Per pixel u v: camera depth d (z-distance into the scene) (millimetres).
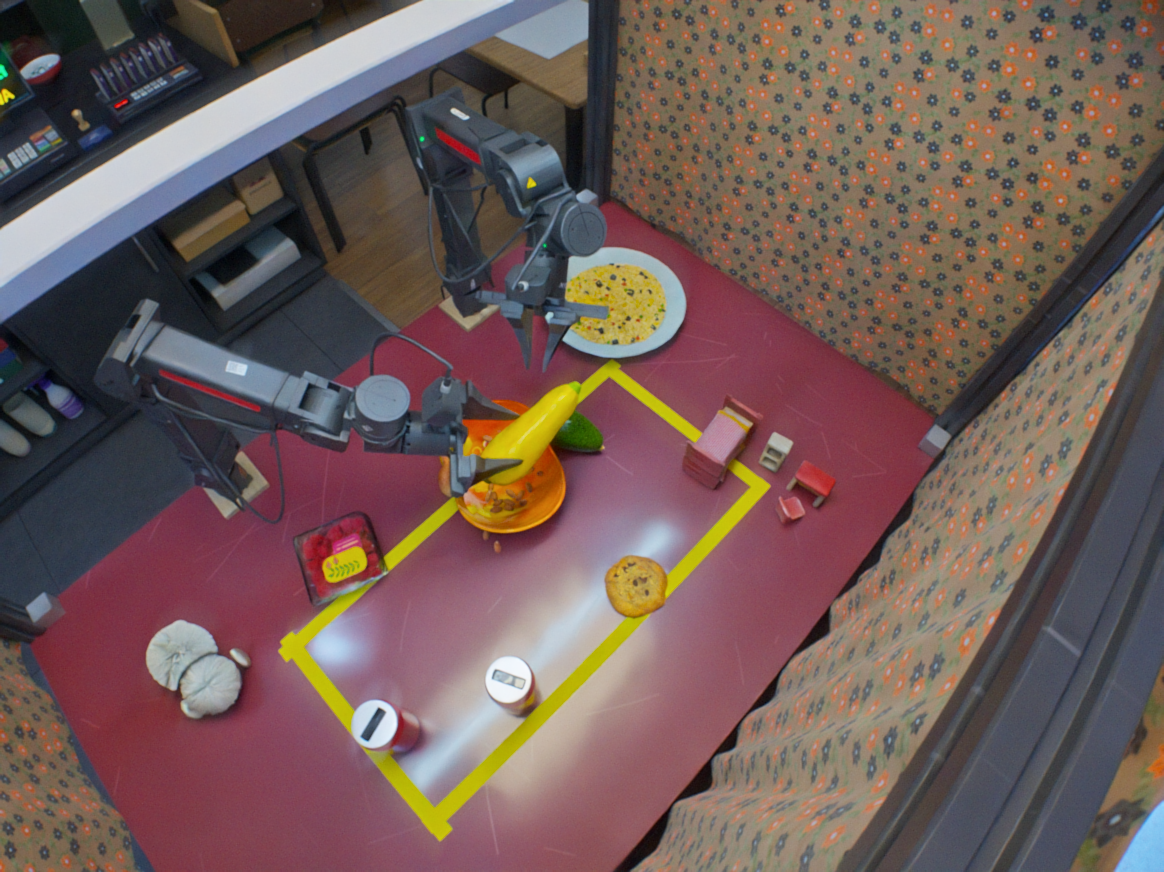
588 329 1194
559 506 1057
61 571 1887
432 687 912
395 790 840
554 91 1912
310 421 738
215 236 2048
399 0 3713
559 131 2999
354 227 2661
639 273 1239
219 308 2285
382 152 2919
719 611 972
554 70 1973
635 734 883
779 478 1086
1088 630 169
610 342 1197
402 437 790
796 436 1128
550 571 1002
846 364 1209
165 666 817
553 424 855
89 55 1808
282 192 2165
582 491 1071
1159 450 200
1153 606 172
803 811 400
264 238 2363
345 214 2702
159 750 851
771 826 419
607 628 958
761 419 1145
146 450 2116
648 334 1201
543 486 1051
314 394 757
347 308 2435
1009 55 686
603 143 1273
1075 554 184
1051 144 724
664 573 991
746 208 1168
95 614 948
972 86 741
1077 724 161
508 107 3092
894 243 983
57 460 1977
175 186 247
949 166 838
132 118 1599
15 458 1960
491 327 1243
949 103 777
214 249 2051
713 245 1291
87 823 723
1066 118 690
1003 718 158
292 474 1081
